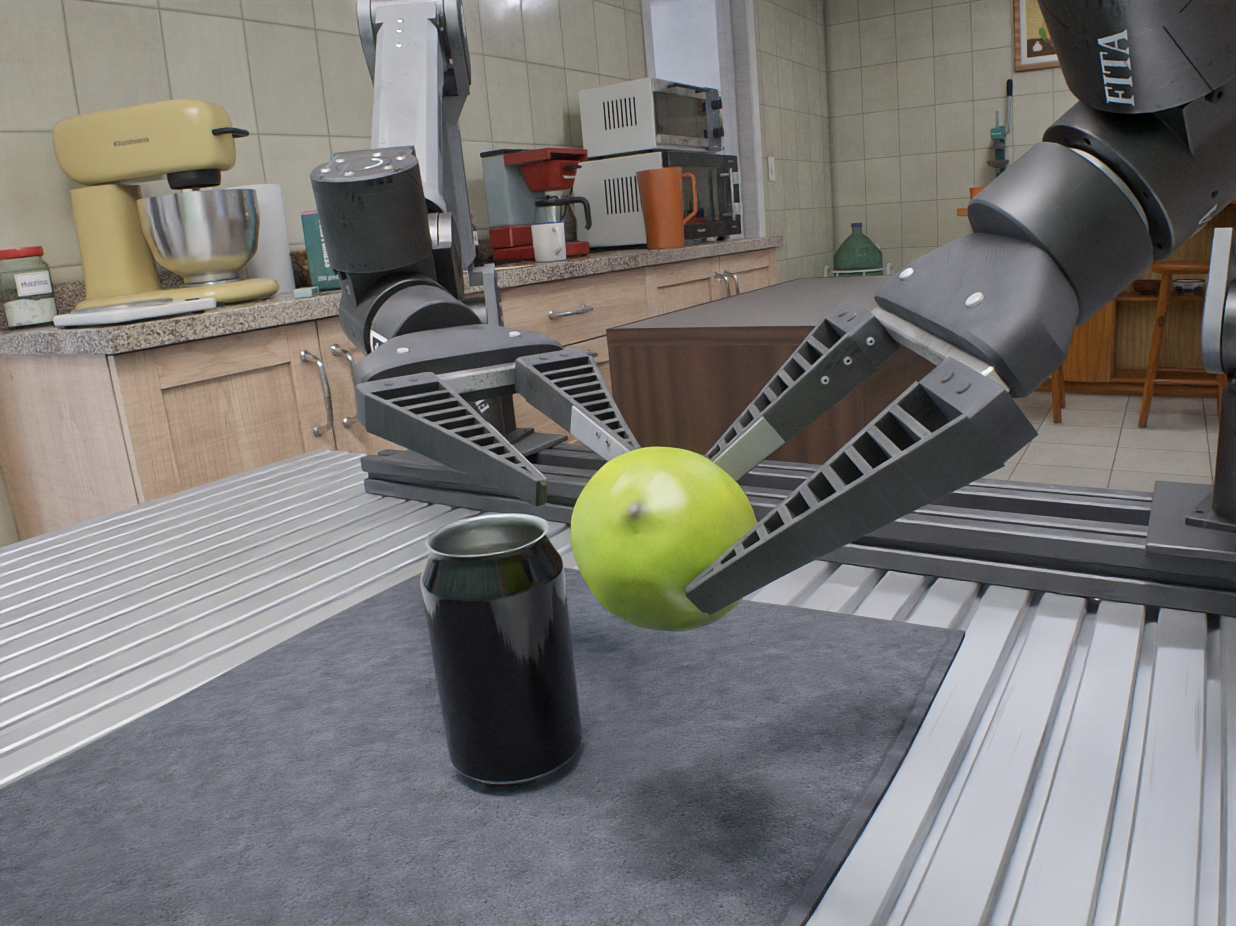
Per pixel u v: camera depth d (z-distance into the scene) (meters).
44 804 0.403
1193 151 0.246
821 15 4.641
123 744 0.456
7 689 0.535
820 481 0.265
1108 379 4.112
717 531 0.282
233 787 0.412
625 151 2.672
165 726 0.473
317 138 2.014
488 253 2.523
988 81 4.318
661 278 2.349
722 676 0.485
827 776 0.387
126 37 1.610
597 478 0.302
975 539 0.574
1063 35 0.237
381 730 0.456
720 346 1.452
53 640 0.611
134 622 0.631
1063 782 0.370
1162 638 0.482
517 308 1.856
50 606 0.674
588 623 0.566
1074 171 0.258
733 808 0.372
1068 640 0.493
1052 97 4.176
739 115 4.024
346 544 0.771
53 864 0.359
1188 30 0.215
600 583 0.290
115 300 1.398
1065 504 0.607
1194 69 0.224
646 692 0.475
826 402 0.336
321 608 0.634
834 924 0.307
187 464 1.257
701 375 1.483
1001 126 4.265
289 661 0.543
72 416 1.258
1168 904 0.294
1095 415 3.797
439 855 0.356
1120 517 0.588
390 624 0.588
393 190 0.448
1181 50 0.220
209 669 0.548
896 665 0.478
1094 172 0.255
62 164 1.407
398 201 0.452
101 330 1.123
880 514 0.245
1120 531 0.543
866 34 4.583
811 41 4.537
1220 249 0.494
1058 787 0.367
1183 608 0.510
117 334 1.123
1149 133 0.249
